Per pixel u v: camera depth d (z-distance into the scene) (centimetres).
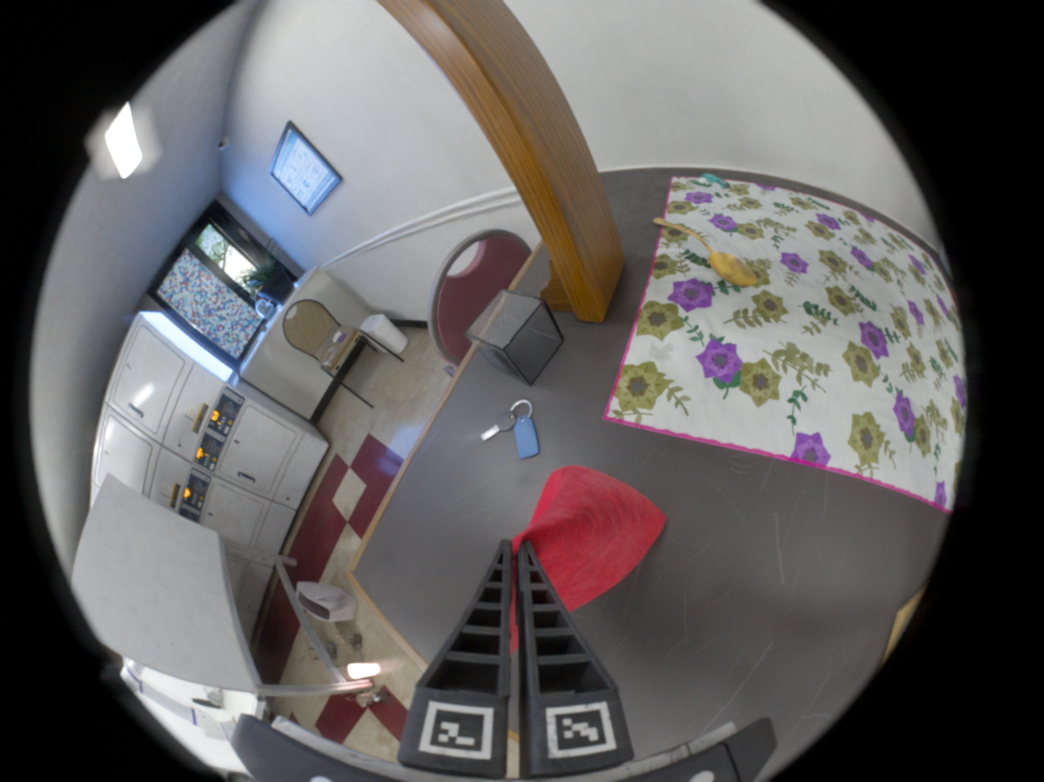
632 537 17.8
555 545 12.6
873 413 11.5
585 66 35.1
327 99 59.5
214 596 75.6
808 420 17.2
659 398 27.5
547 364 37.1
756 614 12.5
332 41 32.0
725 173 38.9
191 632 42.2
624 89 36.9
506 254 77.0
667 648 15.3
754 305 25.5
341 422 234.5
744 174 36.0
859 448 12.0
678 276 33.4
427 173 89.3
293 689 61.1
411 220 119.2
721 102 26.1
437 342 77.1
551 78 17.8
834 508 12.1
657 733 9.9
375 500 167.9
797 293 22.3
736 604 14.2
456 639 6.1
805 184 25.7
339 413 244.2
